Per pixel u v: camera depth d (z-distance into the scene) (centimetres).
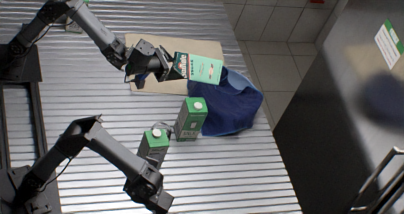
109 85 267.5
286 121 308.3
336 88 269.7
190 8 310.0
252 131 273.4
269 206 253.7
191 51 291.9
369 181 239.2
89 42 279.6
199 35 300.2
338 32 268.3
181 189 247.1
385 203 230.8
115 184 239.6
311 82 287.7
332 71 272.4
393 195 226.4
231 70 279.7
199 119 251.0
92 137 190.3
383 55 241.2
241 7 413.0
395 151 226.1
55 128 247.4
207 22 307.1
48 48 272.0
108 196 235.7
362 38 253.2
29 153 239.1
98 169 241.5
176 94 274.2
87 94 261.5
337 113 269.1
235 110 269.6
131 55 228.5
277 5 418.8
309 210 289.4
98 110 258.1
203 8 312.4
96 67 271.5
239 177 257.0
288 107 306.5
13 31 271.2
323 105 278.8
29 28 238.0
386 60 239.6
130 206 235.6
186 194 245.3
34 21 235.0
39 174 210.1
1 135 235.5
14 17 276.1
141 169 194.8
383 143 241.4
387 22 239.1
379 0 243.5
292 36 444.7
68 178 235.7
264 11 420.3
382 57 241.9
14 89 253.4
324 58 278.0
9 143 238.0
